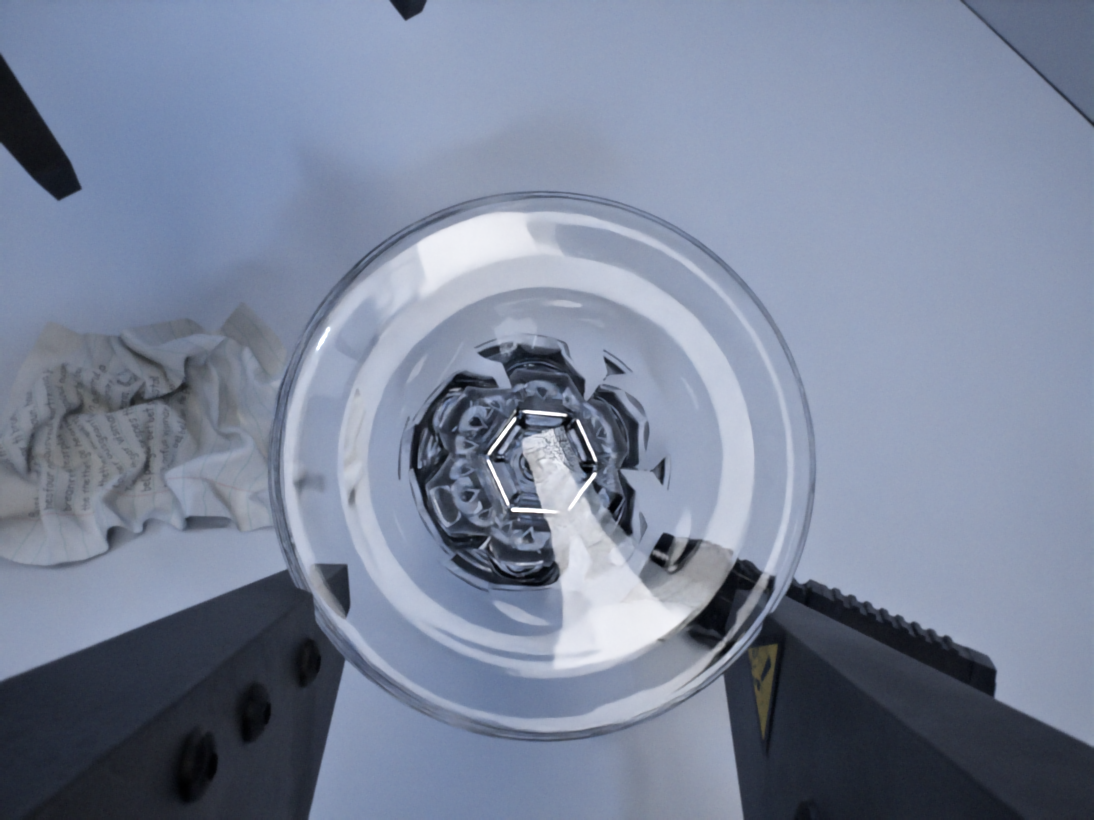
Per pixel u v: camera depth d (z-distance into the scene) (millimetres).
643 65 496
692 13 527
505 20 507
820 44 522
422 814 287
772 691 105
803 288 420
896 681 83
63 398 335
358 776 291
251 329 371
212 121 444
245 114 449
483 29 501
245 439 340
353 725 299
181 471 324
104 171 420
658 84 489
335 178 430
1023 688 326
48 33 469
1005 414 391
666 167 454
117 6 486
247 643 80
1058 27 506
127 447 333
